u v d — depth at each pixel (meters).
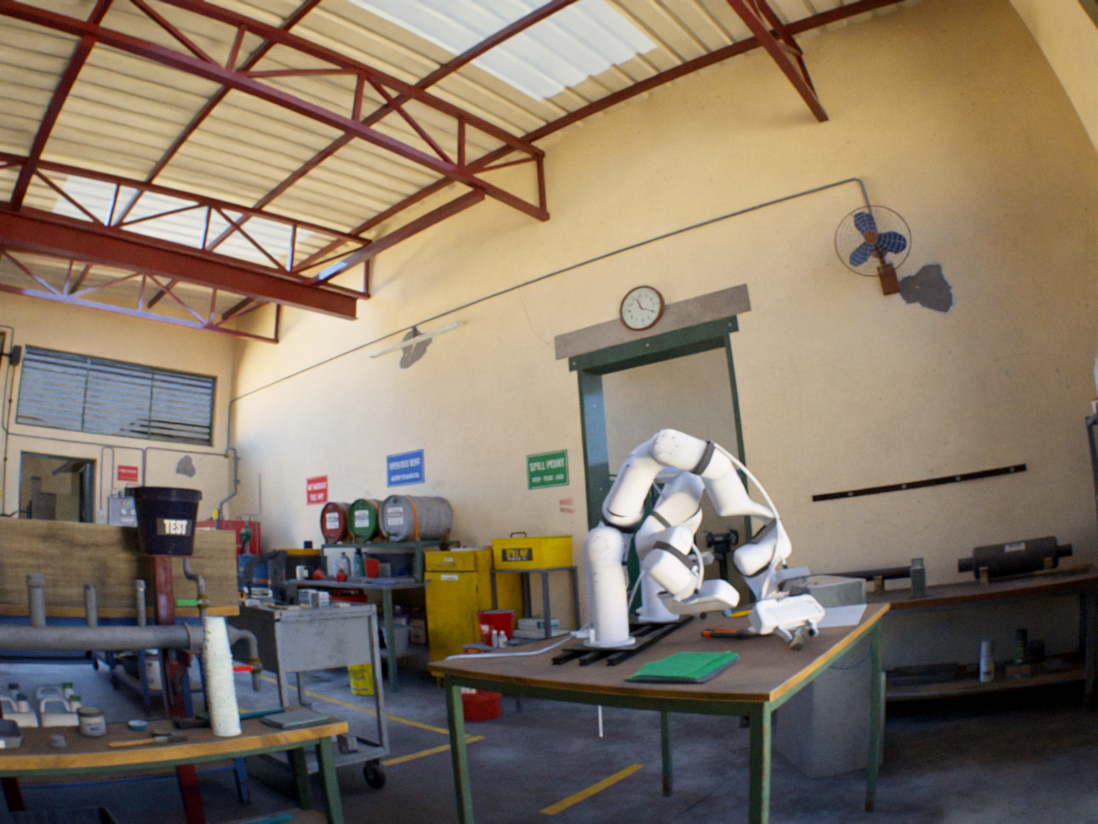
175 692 1.686
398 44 3.630
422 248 5.821
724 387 7.550
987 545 2.750
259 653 2.207
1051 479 2.575
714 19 3.554
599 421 4.564
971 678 2.396
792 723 2.344
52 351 6.238
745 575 1.531
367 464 5.893
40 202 4.420
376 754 2.314
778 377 3.628
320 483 6.359
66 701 1.681
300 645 2.226
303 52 3.345
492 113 4.579
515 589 4.507
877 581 2.902
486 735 3.156
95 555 1.804
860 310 3.353
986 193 2.901
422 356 5.592
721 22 3.558
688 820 1.884
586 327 4.523
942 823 1.429
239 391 7.882
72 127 3.619
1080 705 1.986
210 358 7.902
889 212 3.277
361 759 2.255
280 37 3.157
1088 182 2.493
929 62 3.109
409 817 2.014
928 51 3.109
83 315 6.541
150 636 1.563
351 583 4.633
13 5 1.825
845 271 3.428
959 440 2.926
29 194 4.262
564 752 2.813
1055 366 2.618
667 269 4.185
